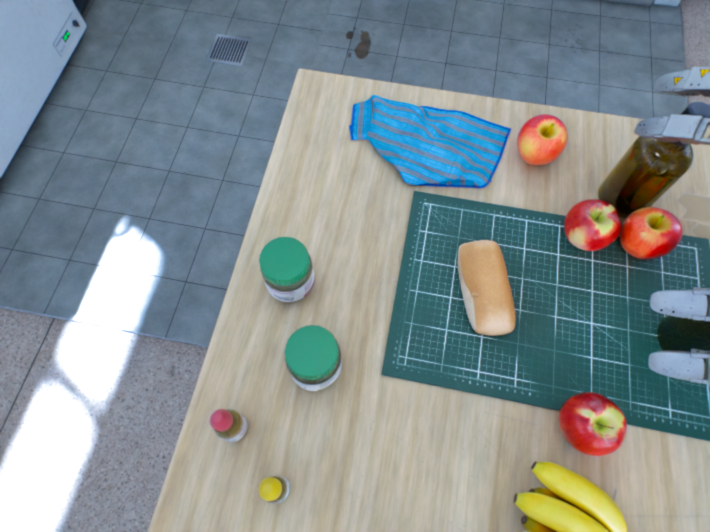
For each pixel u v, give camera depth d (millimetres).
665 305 467
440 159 832
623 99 2001
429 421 681
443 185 831
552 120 798
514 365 709
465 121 878
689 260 774
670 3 2198
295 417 683
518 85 2031
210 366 711
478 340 723
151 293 1670
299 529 629
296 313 743
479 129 877
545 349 718
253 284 762
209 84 2034
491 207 812
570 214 753
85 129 1942
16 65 1779
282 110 1981
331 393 696
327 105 901
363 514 636
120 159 1886
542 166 848
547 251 781
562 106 1988
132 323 1629
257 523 632
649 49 2106
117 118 1963
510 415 684
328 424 680
